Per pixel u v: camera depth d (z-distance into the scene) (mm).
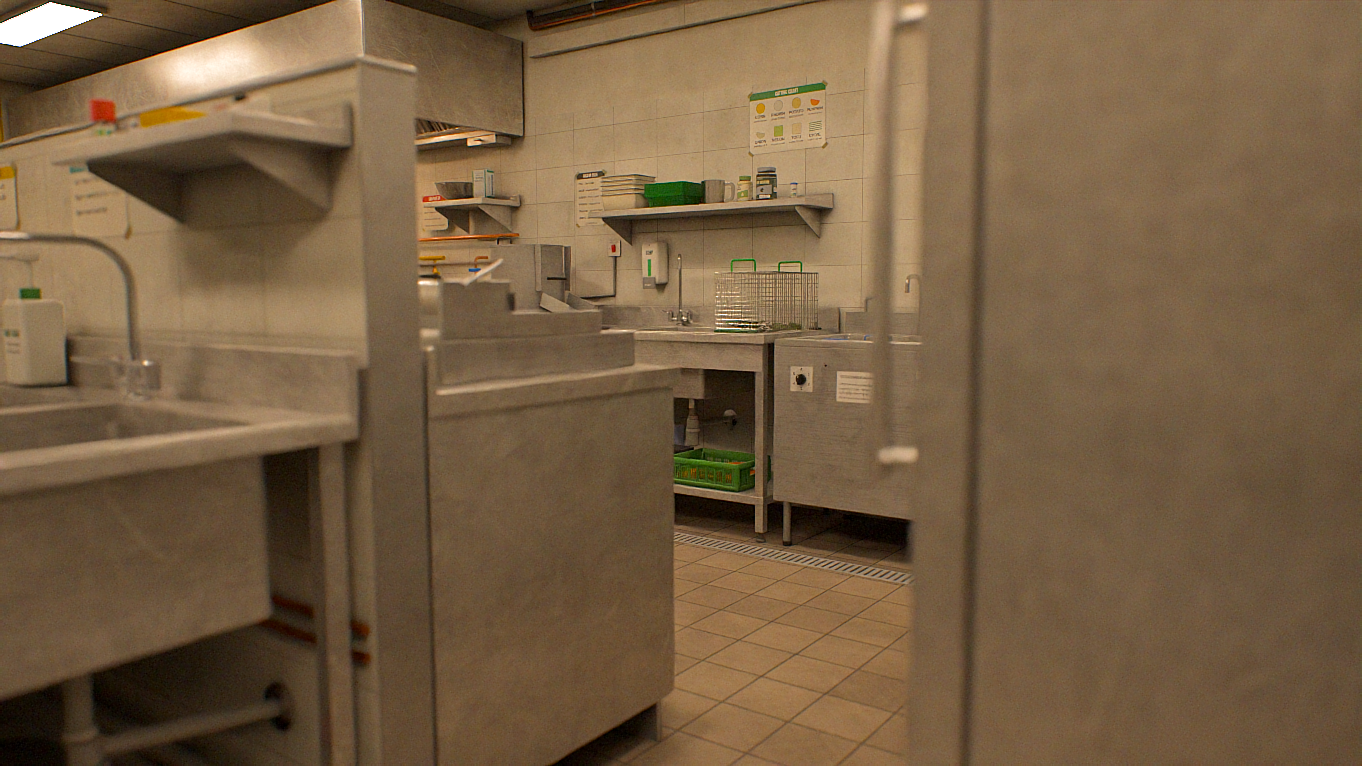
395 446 1583
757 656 2788
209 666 1929
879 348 922
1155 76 735
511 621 1841
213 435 1336
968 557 862
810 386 3827
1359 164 665
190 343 1821
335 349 1590
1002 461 828
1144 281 751
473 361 1839
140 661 2110
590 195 5342
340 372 1519
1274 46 688
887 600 3289
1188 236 730
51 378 2061
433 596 1680
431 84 5019
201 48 5528
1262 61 693
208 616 1394
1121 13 745
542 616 1912
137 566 1309
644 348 4319
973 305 838
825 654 2802
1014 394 817
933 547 875
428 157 6119
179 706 2019
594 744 2249
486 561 1779
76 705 1475
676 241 5022
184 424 1607
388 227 1549
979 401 837
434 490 1669
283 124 1418
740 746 2236
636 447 2134
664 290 5094
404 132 1565
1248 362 713
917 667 894
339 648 1546
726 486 4143
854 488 3749
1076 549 798
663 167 5033
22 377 2031
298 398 1595
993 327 823
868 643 2888
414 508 1622
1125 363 764
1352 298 673
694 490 4222
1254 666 727
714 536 4158
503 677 1831
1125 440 768
